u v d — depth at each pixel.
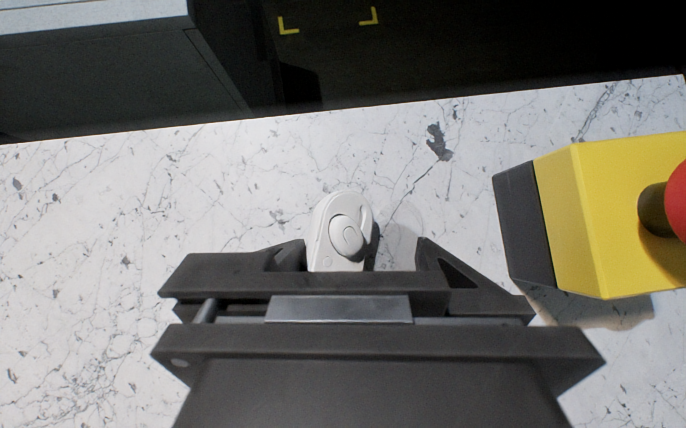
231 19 0.443
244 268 0.076
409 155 0.154
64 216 0.142
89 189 0.144
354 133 0.154
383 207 0.150
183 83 0.379
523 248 0.135
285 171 0.150
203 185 0.147
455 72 1.145
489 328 0.055
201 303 0.078
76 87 0.353
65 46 0.289
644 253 0.098
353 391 0.050
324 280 0.070
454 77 1.143
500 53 1.163
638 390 0.147
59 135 0.462
